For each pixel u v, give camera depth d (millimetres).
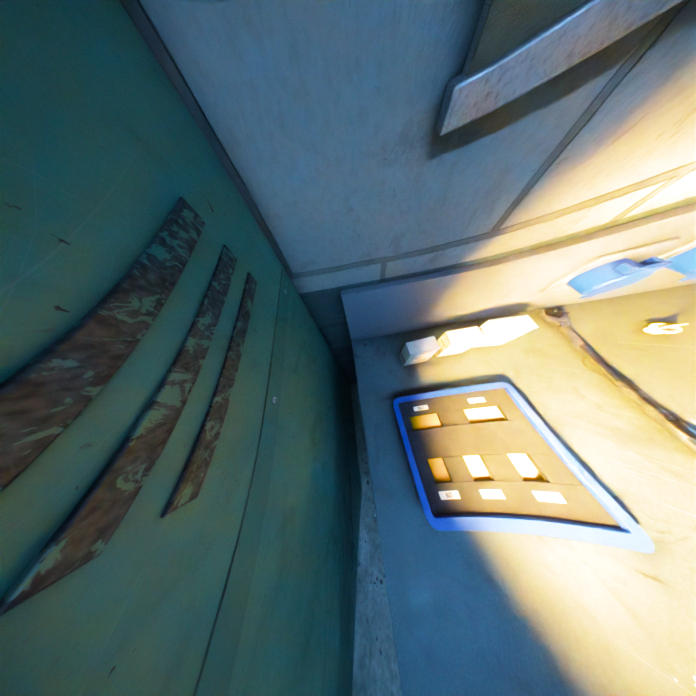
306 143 184
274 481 179
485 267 345
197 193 147
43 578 72
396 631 320
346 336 579
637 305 521
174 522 100
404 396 466
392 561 343
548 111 206
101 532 79
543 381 451
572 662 310
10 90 89
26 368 70
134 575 90
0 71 89
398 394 470
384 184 216
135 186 110
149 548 93
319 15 149
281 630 185
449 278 355
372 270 330
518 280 399
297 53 155
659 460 386
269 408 181
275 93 165
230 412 133
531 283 417
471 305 465
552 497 349
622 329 495
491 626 317
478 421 411
